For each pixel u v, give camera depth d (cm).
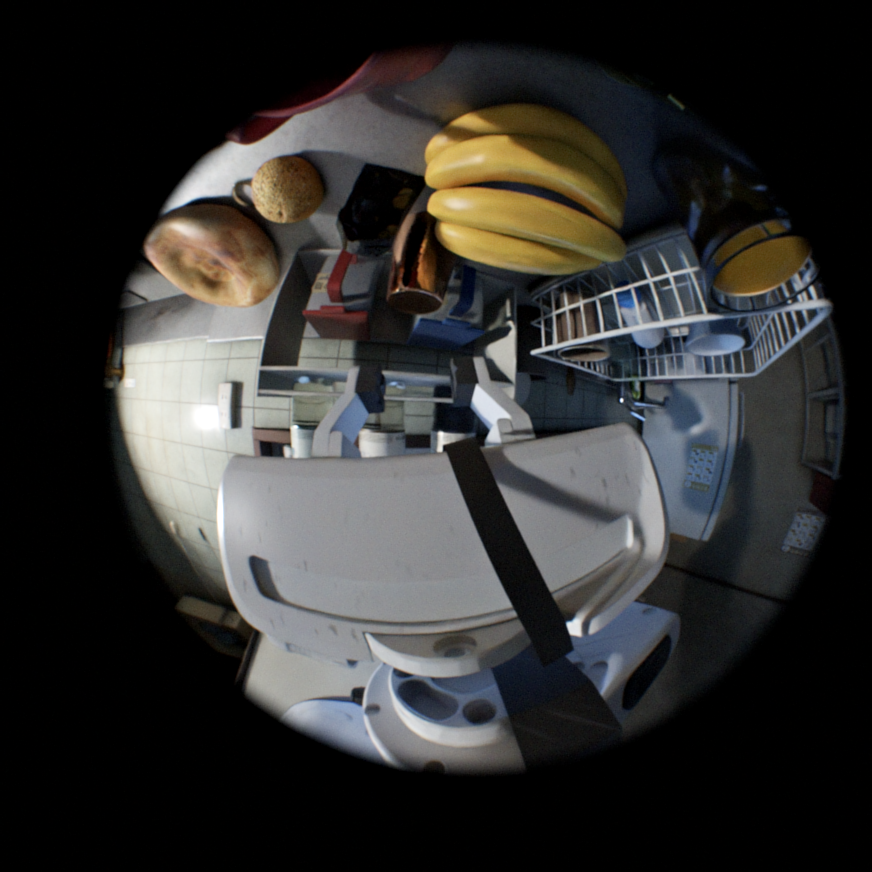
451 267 16.1
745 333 39.1
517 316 34.8
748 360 40.8
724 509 49.0
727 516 44.2
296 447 17.3
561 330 24.9
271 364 14.7
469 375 8.5
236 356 17.9
